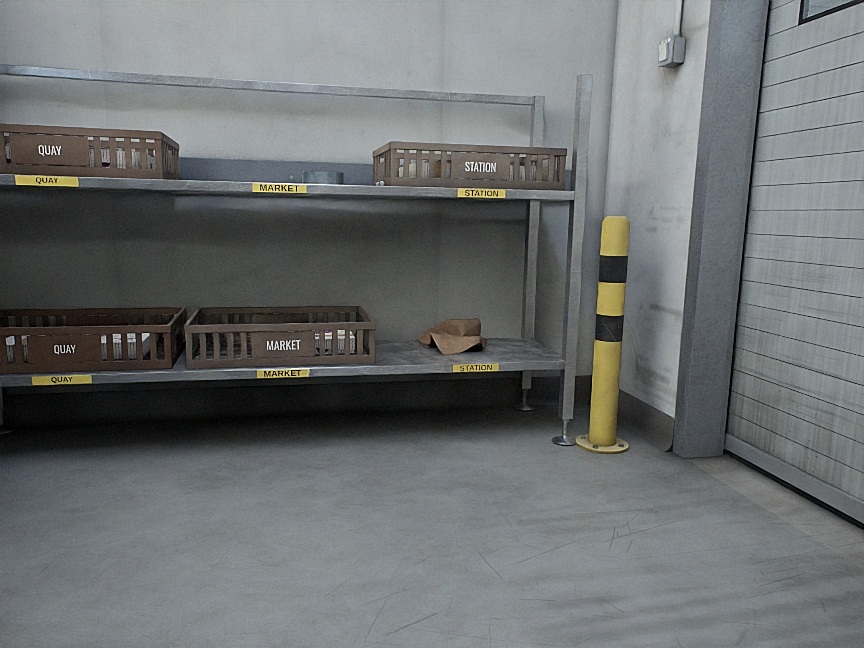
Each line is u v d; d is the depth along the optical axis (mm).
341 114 2547
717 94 2089
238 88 2383
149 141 2431
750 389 2197
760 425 2155
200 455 2220
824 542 1715
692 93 2210
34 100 2339
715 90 2087
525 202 2748
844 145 1824
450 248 2717
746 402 2217
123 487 1960
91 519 1760
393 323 2721
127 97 2394
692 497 1965
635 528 1763
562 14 2652
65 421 2514
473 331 2576
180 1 2378
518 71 2654
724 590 1483
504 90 2656
